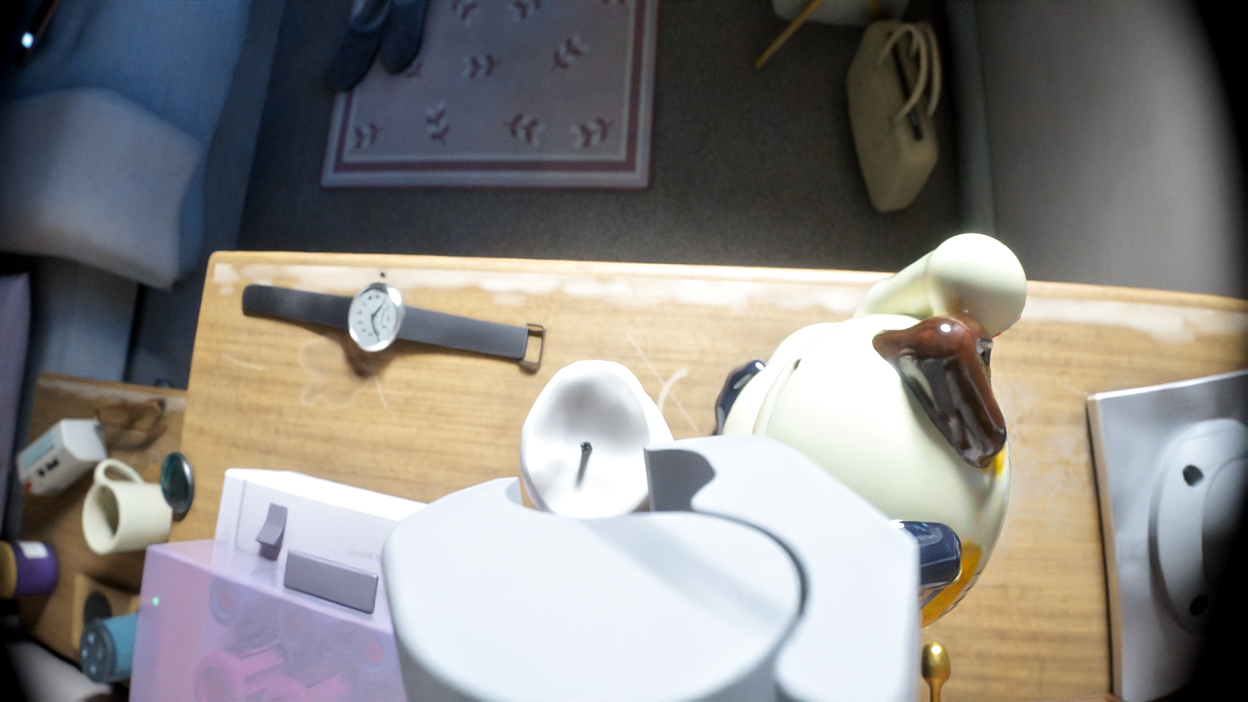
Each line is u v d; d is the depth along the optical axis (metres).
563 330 0.361
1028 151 0.959
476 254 1.392
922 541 0.151
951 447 0.157
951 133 1.255
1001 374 0.314
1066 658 0.283
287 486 0.308
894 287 0.211
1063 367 0.309
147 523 0.705
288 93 1.575
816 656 0.051
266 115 1.576
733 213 1.305
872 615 0.055
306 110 1.553
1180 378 0.295
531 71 1.447
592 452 0.279
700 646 0.056
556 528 0.091
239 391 0.392
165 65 1.085
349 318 0.375
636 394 0.272
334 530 0.298
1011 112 1.019
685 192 1.332
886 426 0.162
